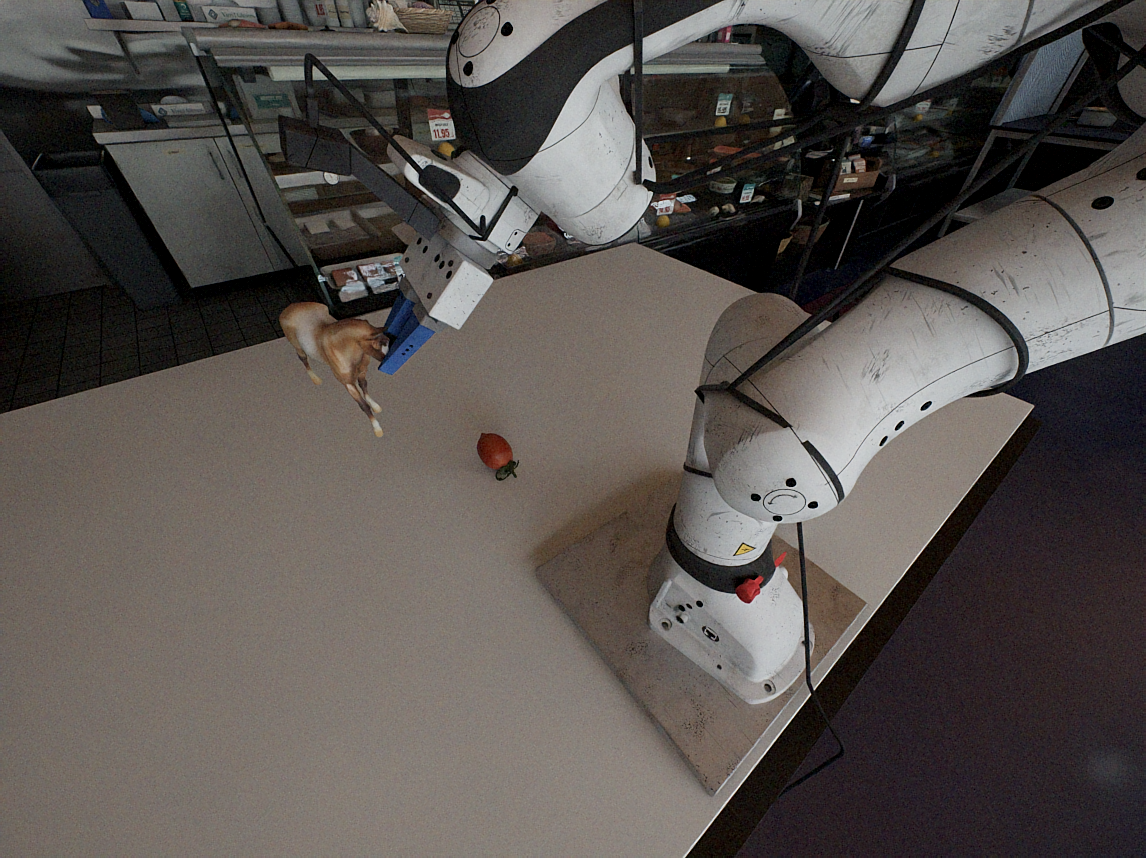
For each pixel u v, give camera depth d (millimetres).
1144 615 1381
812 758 1084
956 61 247
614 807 450
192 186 2492
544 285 1395
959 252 282
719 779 454
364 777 463
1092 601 1413
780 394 301
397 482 769
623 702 521
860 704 1176
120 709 504
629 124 325
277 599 606
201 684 525
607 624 572
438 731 495
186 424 868
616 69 255
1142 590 1446
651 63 1946
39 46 2285
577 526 708
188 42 1336
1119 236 239
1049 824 1002
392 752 480
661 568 558
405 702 516
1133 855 966
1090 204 247
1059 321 259
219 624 579
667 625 570
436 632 577
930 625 1341
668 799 456
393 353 451
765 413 296
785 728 531
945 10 226
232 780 459
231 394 943
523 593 621
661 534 678
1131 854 967
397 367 469
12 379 2156
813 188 3040
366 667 544
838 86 277
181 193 2480
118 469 776
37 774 459
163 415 887
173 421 874
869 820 1000
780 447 285
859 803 1022
